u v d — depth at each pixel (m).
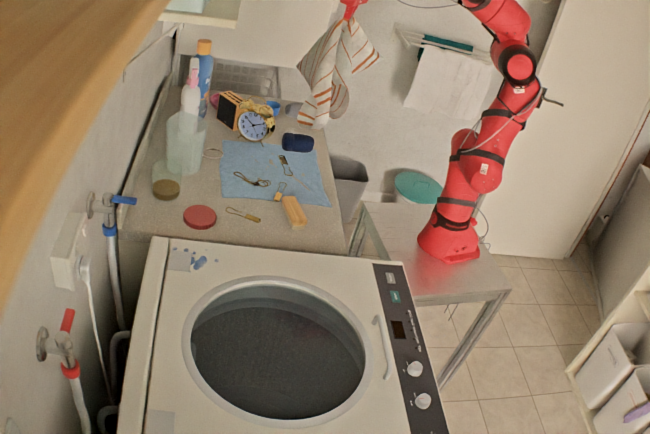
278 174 1.502
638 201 2.689
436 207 1.555
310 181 1.509
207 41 1.529
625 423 1.782
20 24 0.181
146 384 0.810
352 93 2.676
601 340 2.126
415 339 1.066
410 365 0.988
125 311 1.357
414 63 2.594
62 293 0.767
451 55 2.303
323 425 0.826
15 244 0.100
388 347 0.958
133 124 1.297
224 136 1.611
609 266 2.824
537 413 2.044
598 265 2.997
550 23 2.478
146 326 0.904
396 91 2.689
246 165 1.503
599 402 2.035
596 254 3.089
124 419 0.738
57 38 0.174
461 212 1.494
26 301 0.586
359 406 0.873
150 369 0.864
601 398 2.011
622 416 1.814
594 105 2.356
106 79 0.169
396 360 1.009
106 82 0.170
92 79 0.152
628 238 2.682
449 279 1.514
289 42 1.804
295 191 1.452
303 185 1.486
